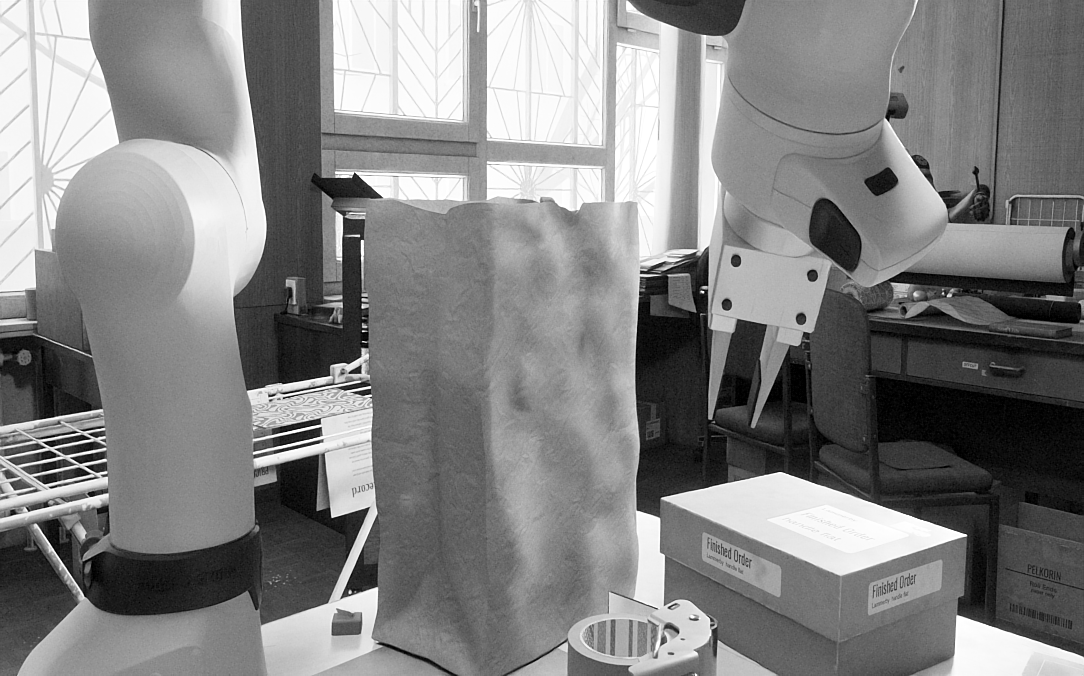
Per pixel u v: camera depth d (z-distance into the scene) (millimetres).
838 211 476
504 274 846
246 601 760
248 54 4100
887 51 469
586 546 971
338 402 1922
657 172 6083
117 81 728
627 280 1009
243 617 756
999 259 3262
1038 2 5798
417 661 916
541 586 922
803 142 482
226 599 736
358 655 928
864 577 847
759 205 507
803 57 464
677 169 6035
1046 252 3151
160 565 711
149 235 625
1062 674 856
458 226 850
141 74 711
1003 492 3759
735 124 503
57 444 3723
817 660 859
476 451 846
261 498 4273
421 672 896
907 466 2993
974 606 3297
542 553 920
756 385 614
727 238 539
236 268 729
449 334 866
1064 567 3013
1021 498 3708
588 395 970
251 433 768
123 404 698
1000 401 3431
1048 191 5818
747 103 491
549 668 907
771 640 907
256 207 788
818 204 483
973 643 973
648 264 4941
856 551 885
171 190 636
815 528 945
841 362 2948
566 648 949
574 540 958
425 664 911
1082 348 2891
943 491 2908
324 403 1914
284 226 4278
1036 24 5813
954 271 3406
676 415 5395
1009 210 5952
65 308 3245
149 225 625
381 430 928
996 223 6051
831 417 3044
